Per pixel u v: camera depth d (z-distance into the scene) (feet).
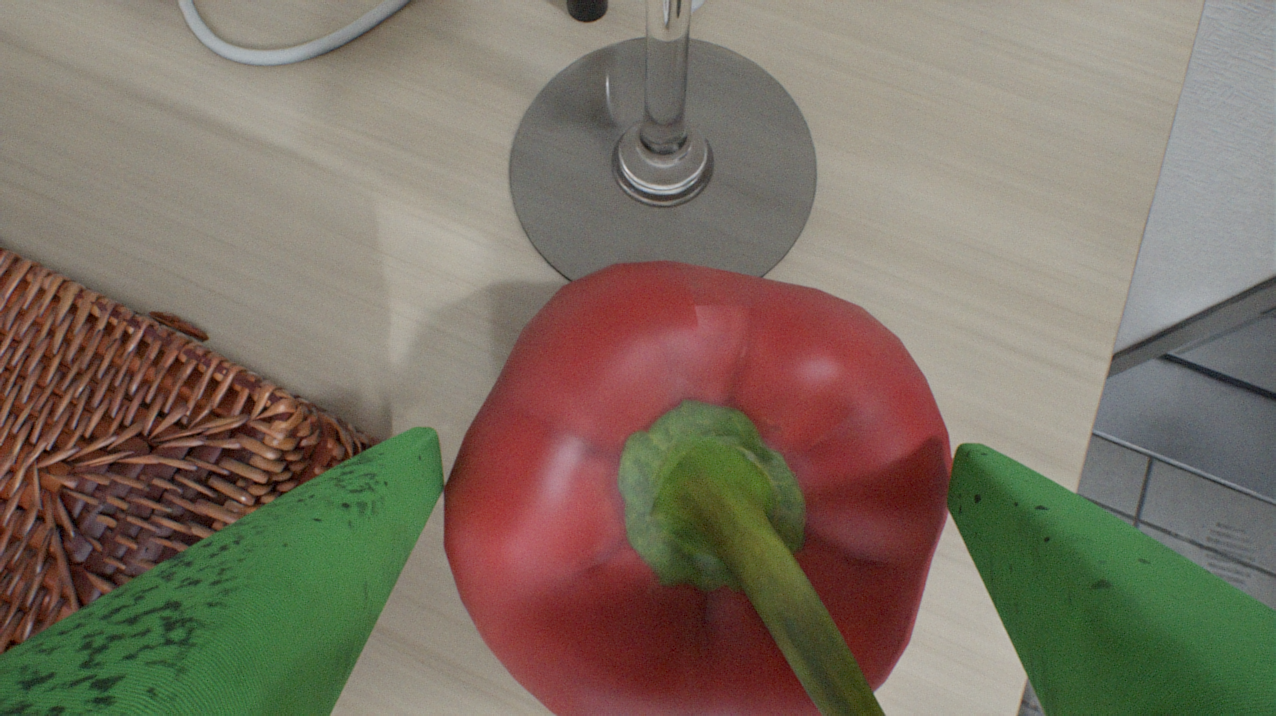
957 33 0.687
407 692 0.535
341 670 0.276
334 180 0.659
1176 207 2.106
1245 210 2.013
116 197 0.660
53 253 0.645
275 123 0.678
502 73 0.687
